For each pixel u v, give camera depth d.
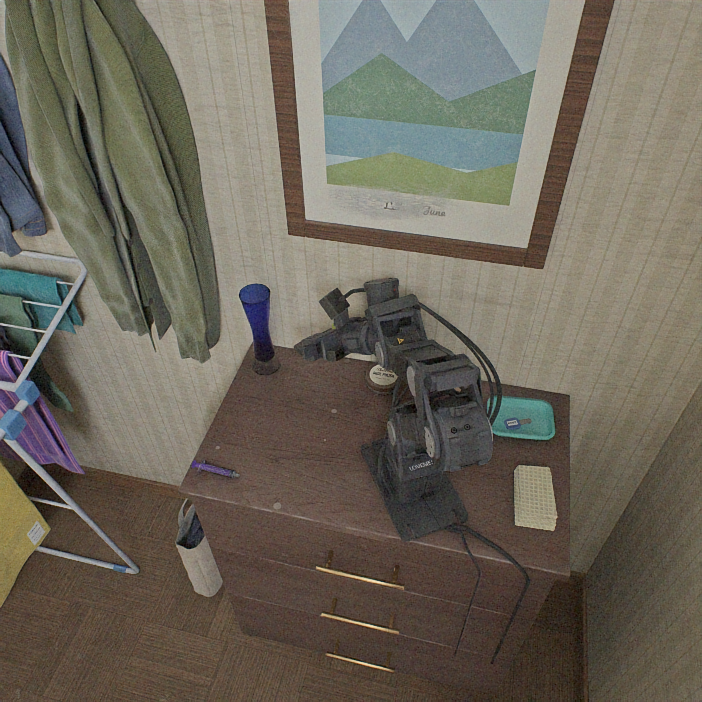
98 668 1.668
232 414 1.253
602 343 1.170
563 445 1.194
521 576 1.078
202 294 1.168
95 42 0.811
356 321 1.189
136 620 1.756
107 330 1.503
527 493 1.088
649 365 1.181
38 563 1.877
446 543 1.055
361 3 0.838
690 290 1.045
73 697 1.619
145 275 1.128
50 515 1.989
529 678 1.642
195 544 1.627
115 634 1.729
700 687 0.977
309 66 0.915
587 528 1.619
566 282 1.092
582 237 1.022
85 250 1.097
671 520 1.210
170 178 0.980
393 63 0.884
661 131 0.875
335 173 1.033
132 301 1.209
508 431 1.213
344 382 1.311
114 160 0.914
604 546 1.644
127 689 1.631
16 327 1.238
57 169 0.964
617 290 1.079
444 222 1.050
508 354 1.247
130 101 0.849
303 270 1.217
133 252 1.082
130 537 1.934
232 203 1.142
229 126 1.031
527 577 1.016
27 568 1.866
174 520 1.973
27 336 1.341
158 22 0.934
